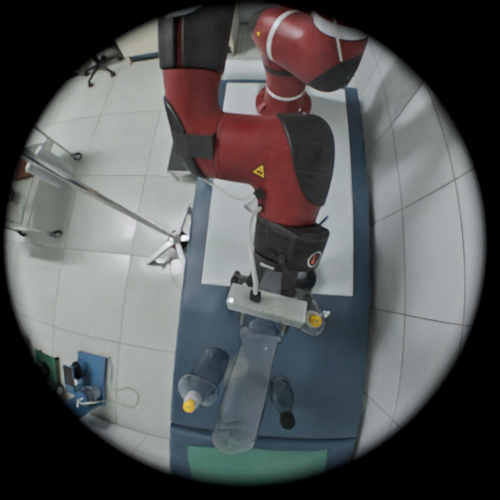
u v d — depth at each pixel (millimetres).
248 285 347
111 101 1690
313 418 583
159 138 1579
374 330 667
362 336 619
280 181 236
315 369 608
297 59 394
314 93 773
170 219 1456
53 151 1642
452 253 385
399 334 535
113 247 1444
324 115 754
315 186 233
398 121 585
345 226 677
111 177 1545
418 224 502
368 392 637
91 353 1321
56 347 1338
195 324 653
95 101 1708
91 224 1486
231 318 647
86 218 1498
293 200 242
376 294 682
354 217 685
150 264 1376
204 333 645
